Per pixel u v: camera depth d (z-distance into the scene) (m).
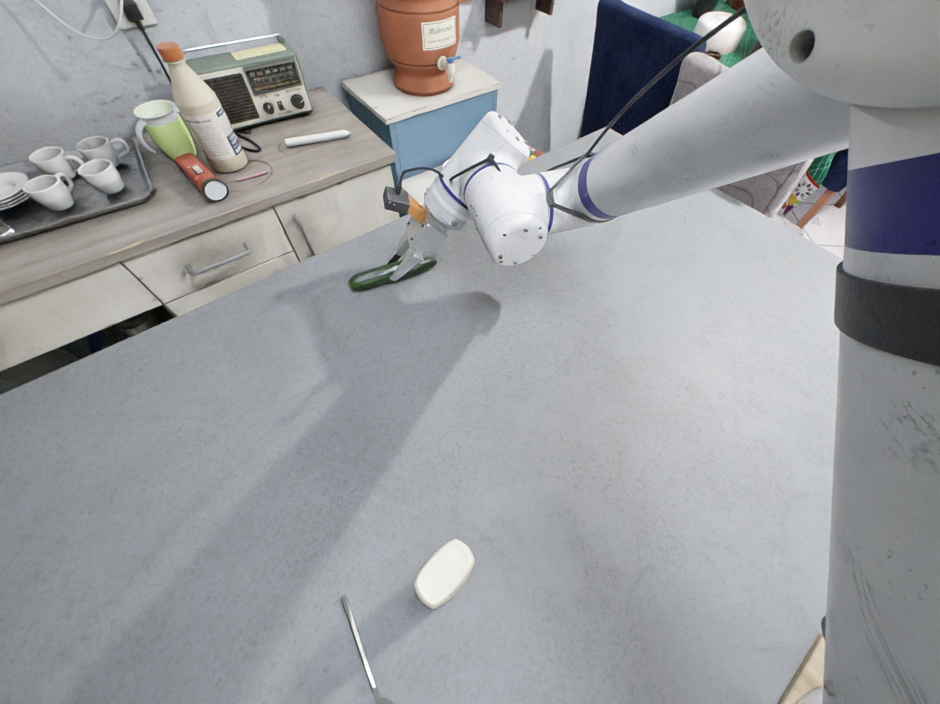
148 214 0.815
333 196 0.964
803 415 0.700
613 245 0.940
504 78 1.561
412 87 1.132
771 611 0.531
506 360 0.745
